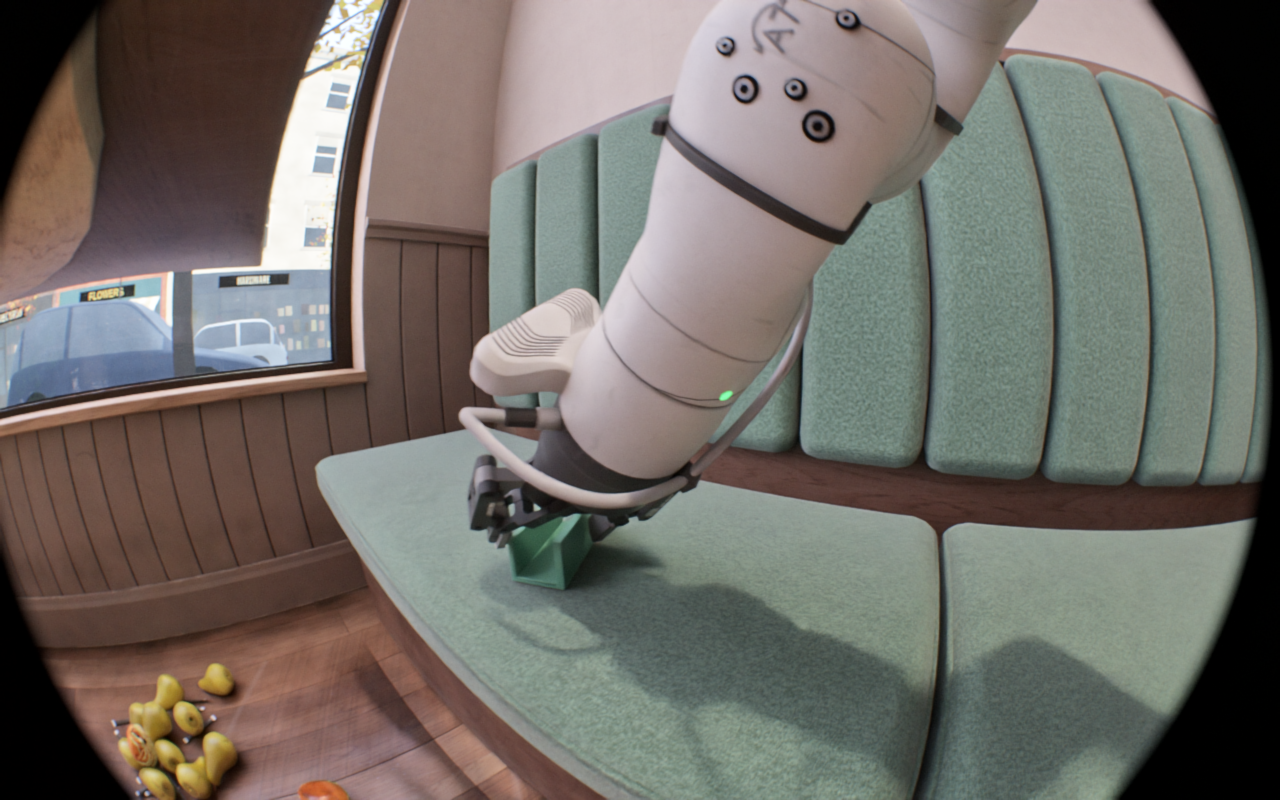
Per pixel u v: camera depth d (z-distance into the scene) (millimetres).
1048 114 192
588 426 171
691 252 117
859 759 104
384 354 928
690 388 144
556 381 188
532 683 182
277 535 685
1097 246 192
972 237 299
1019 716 78
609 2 773
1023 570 193
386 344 931
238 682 372
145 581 346
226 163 80
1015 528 257
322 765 295
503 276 783
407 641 506
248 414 644
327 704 435
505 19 1039
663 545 342
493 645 211
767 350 136
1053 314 262
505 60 1061
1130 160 124
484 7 960
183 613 412
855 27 53
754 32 68
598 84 831
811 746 121
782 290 110
